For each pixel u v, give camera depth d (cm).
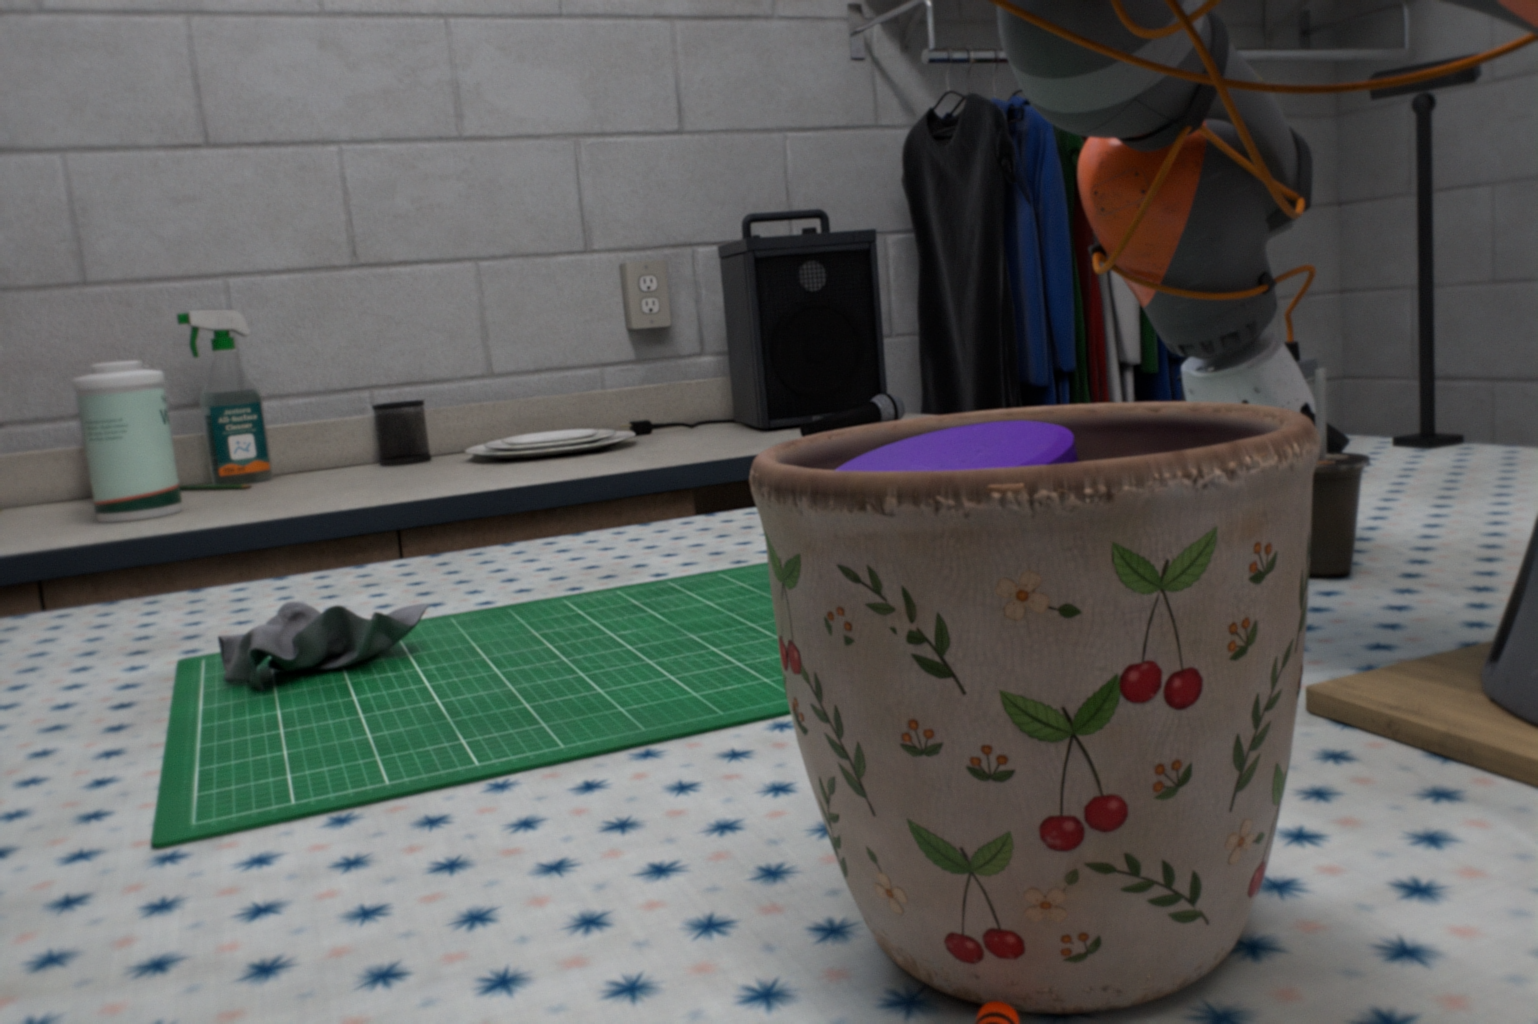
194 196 205.6
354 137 214.2
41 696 101.0
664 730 78.5
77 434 202.3
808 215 223.7
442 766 75.4
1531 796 59.3
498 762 75.3
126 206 201.9
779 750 74.1
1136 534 38.5
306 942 55.3
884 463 46.4
